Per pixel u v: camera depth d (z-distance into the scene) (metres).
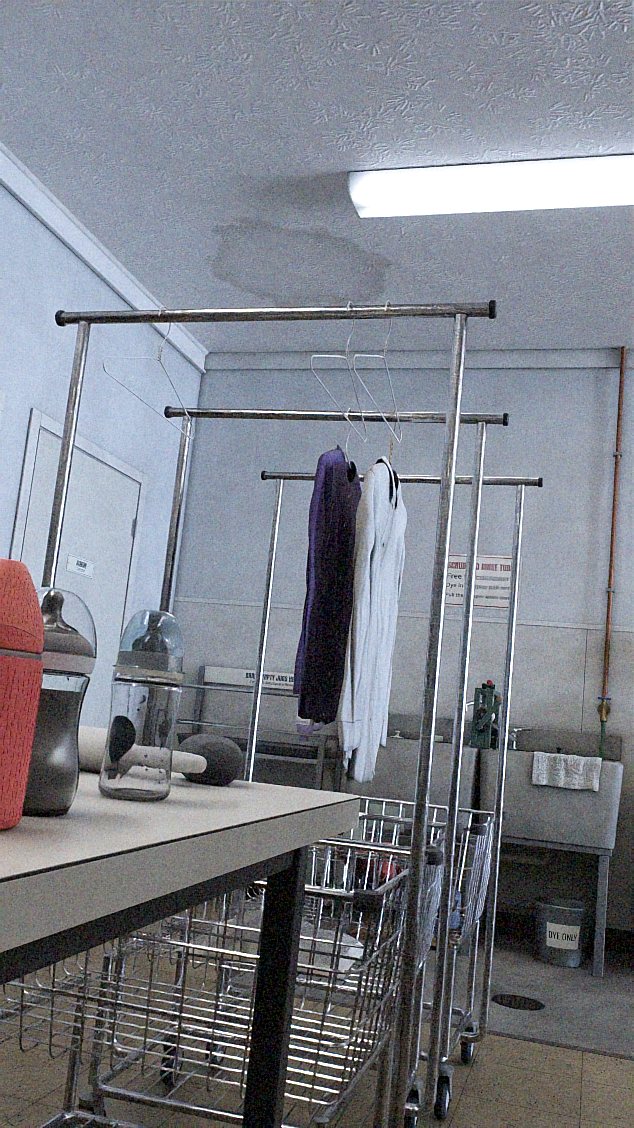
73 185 3.996
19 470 4.023
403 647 5.137
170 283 4.840
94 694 4.702
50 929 0.514
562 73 3.031
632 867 4.659
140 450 5.047
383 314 1.762
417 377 5.371
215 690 5.378
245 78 3.208
